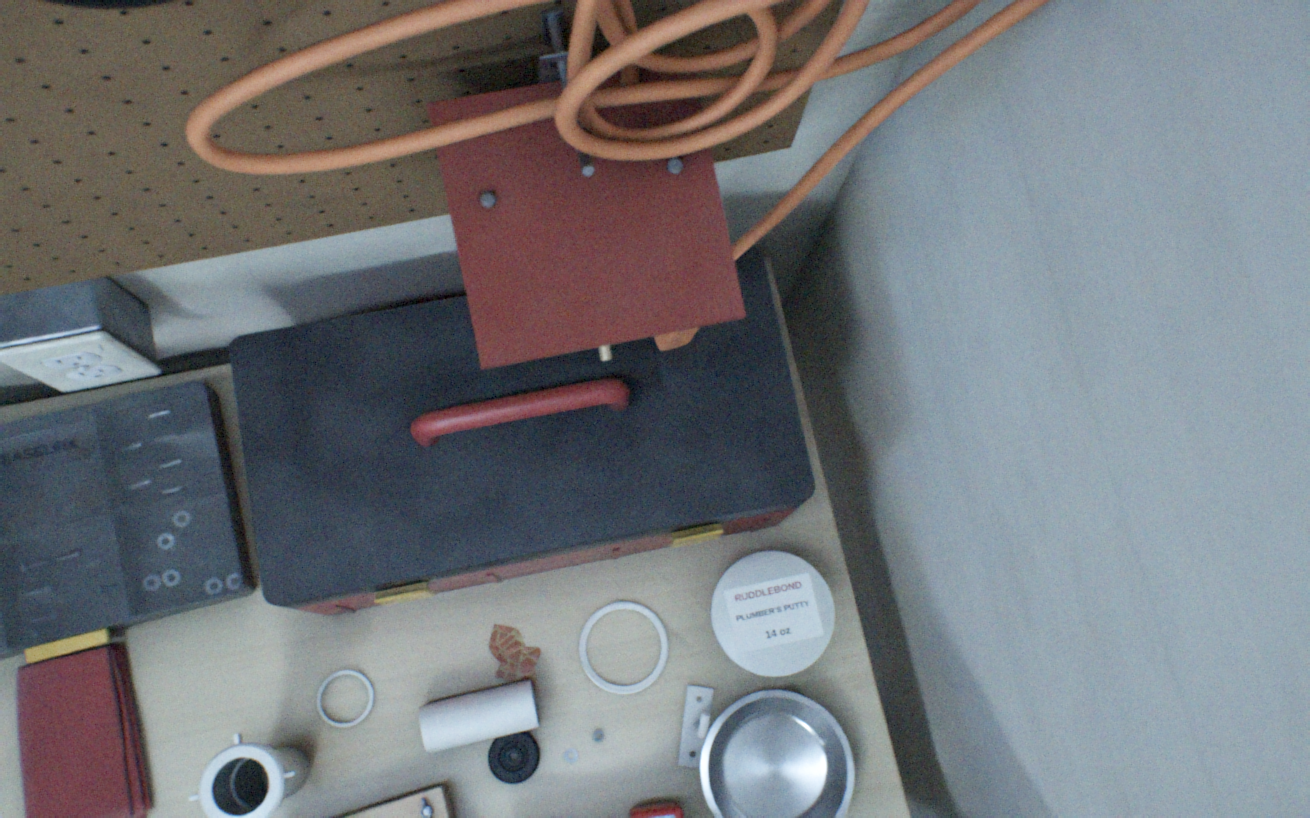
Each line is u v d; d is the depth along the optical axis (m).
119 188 0.727
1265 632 0.567
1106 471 0.688
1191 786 0.675
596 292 0.654
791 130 0.850
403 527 0.961
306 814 1.092
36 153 0.670
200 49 0.604
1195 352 0.572
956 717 1.093
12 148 0.661
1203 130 0.531
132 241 0.801
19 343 0.905
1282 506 0.532
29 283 0.834
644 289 0.656
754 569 1.068
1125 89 0.586
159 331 1.089
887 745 1.116
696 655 1.126
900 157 0.923
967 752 1.083
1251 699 0.593
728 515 0.971
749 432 0.983
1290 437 0.516
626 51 0.518
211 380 1.162
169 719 1.104
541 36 0.656
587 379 0.987
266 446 0.970
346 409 0.977
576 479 0.972
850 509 1.328
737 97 0.643
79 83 0.613
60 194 0.720
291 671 1.114
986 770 1.039
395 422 0.976
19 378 1.135
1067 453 0.734
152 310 1.037
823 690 1.123
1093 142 0.626
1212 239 0.540
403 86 0.677
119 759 1.083
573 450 0.976
